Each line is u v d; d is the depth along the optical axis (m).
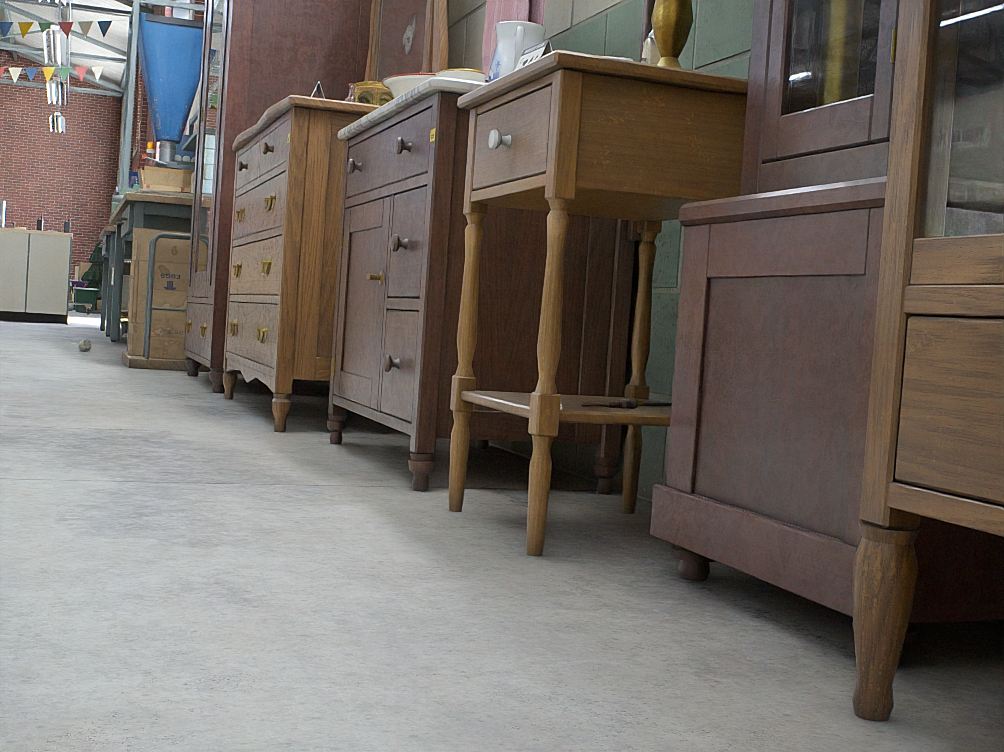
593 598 1.460
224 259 4.299
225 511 1.890
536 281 2.315
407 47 3.629
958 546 1.229
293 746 0.896
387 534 1.792
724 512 1.466
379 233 2.606
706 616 1.405
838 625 1.402
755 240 1.453
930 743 0.998
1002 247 0.921
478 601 1.404
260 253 3.475
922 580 1.216
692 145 1.743
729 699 1.087
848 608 1.229
